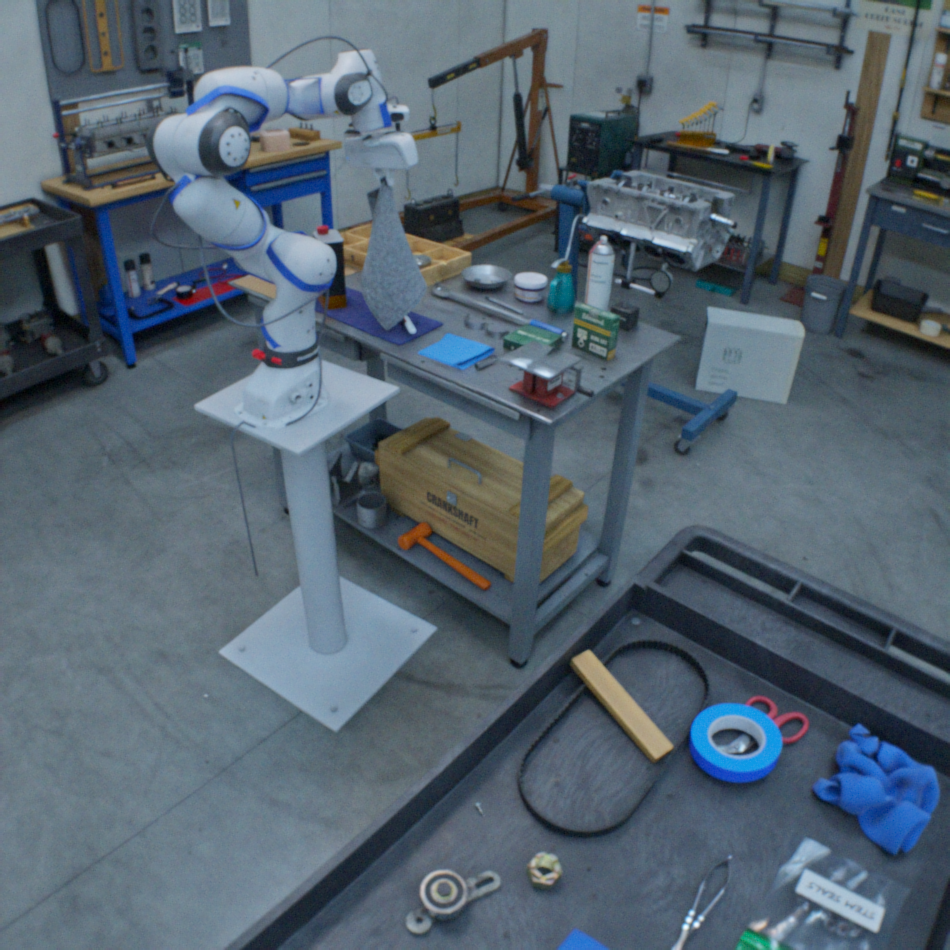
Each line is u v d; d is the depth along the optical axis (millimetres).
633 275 4844
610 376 1742
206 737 1877
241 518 2651
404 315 1851
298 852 1623
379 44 4649
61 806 1658
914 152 3703
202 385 3462
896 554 2560
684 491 2862
